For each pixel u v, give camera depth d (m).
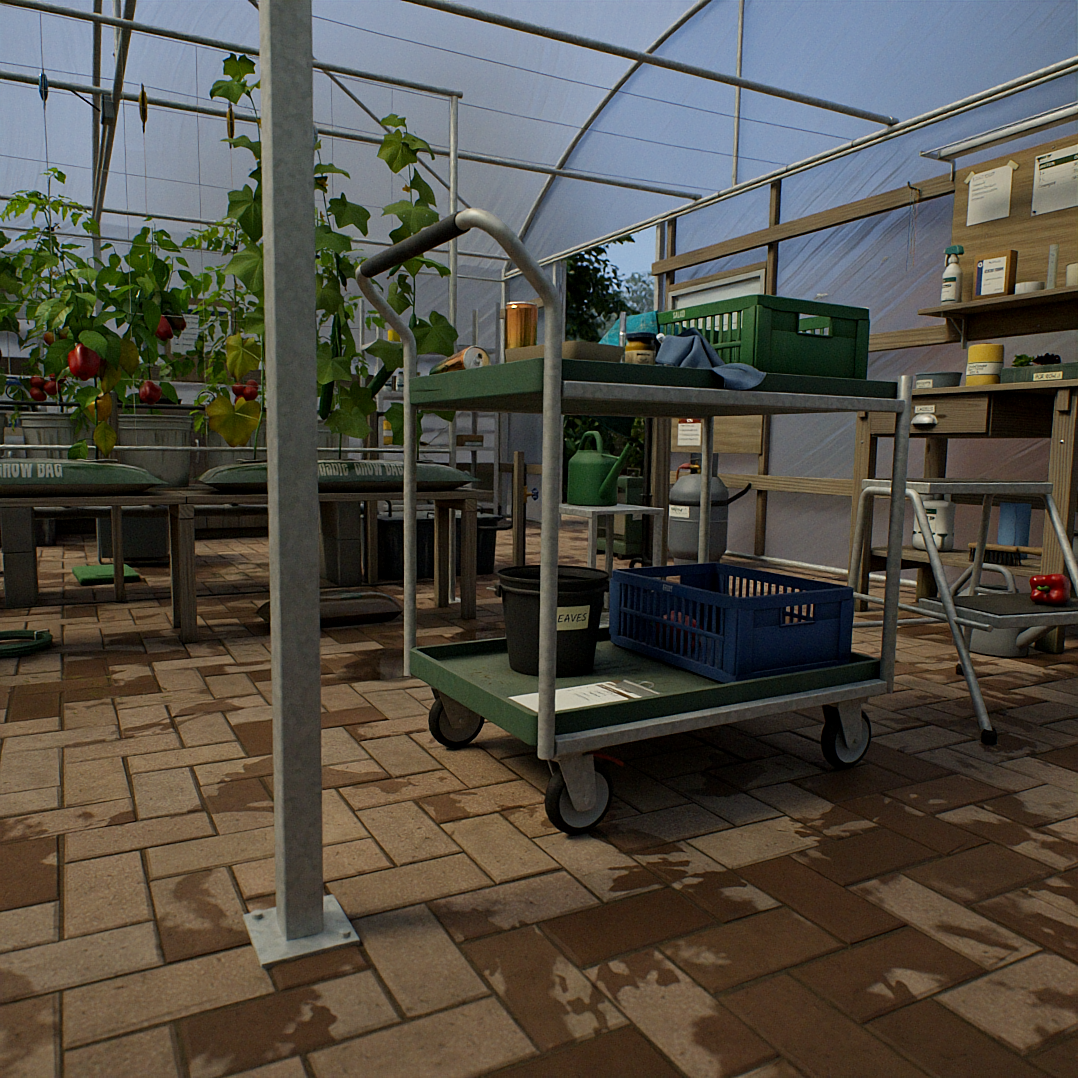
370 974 1.012
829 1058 0.881
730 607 1.555
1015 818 1.463
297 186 0.978
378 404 6.107
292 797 1.051
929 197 3.528
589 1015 0.944
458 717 1.749
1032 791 1.580
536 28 2.932
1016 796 1.556
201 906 1.155
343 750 1.754
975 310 3.272
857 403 1.524
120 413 5.244
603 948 1.070
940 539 3.249
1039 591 1.950
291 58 0.960
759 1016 0.946
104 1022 0.922
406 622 1.729
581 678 1.625
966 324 3.387
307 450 1.015
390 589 3.722
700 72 3.250
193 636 2.673
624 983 1.002
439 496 2.998
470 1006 0.956
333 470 2.848
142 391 3.430
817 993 0.991
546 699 1.273
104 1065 0.860
